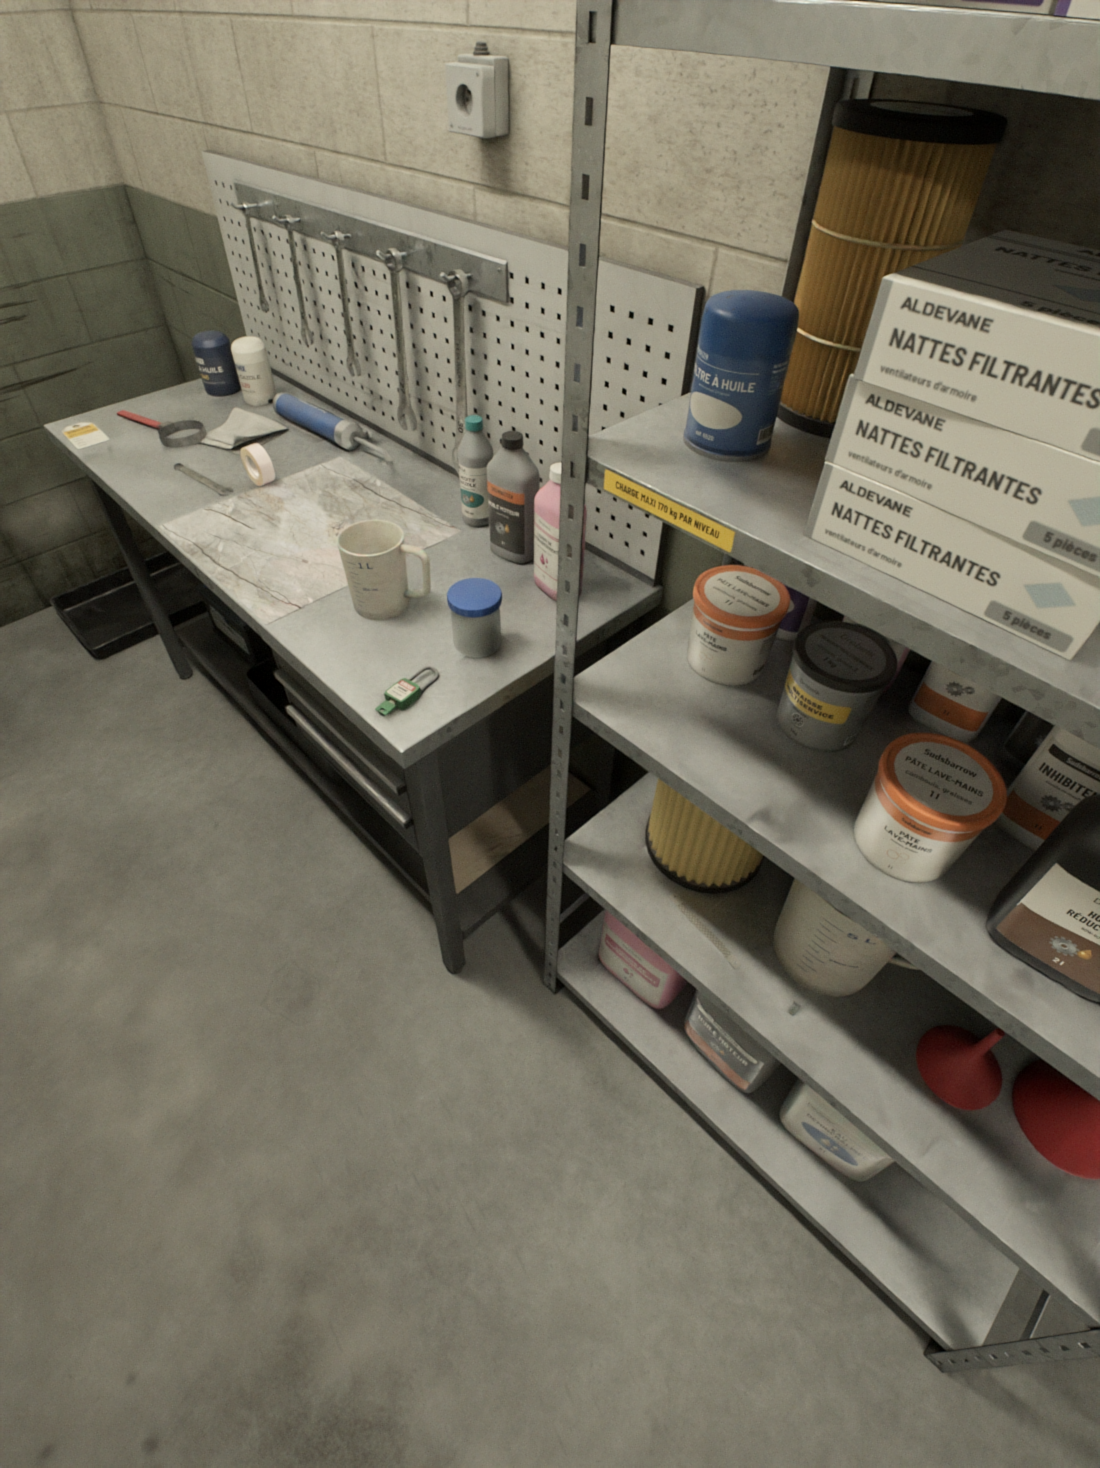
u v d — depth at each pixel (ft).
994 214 2.403
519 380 4.363
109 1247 4.378
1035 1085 3.336
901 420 1.786
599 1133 4.902
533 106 3.435
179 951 5.731
